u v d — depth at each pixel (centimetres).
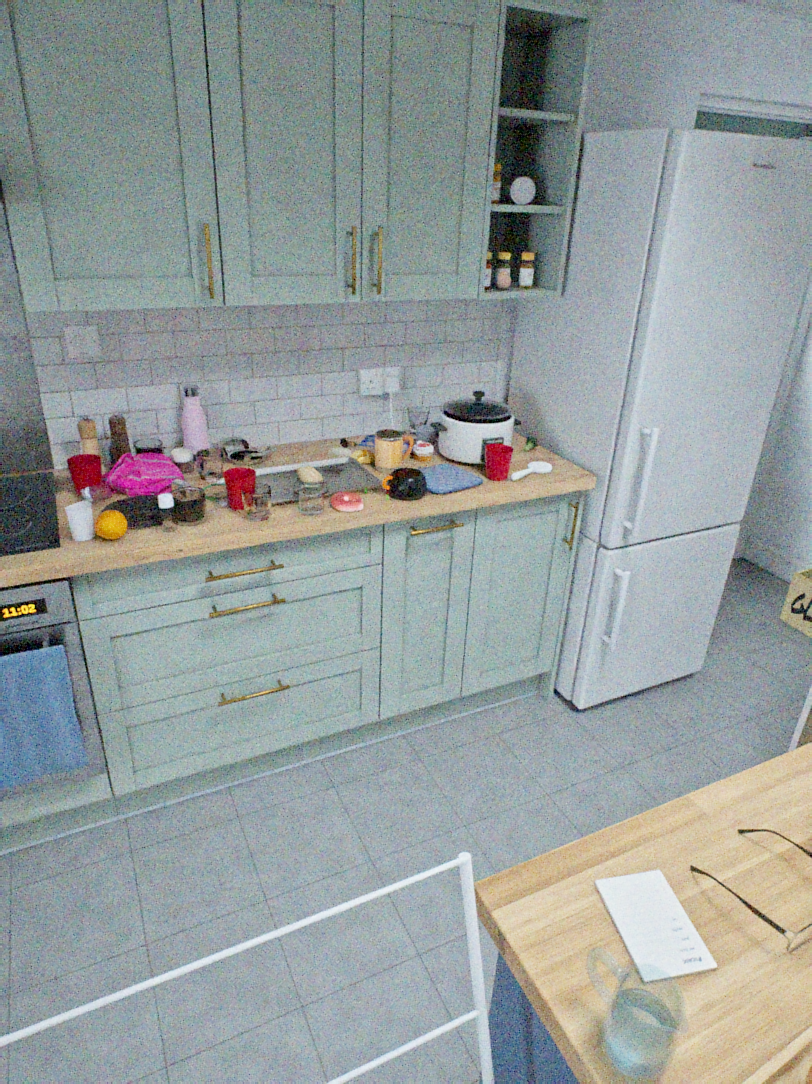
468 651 233.6
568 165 206.0
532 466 221.8
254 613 192.5
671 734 250.8
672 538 237.5
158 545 167.8
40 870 192.0
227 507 188.6
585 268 213.8
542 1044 85.9
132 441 214.7
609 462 218.6
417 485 196.0
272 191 173.6
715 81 250.9
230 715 203.3
